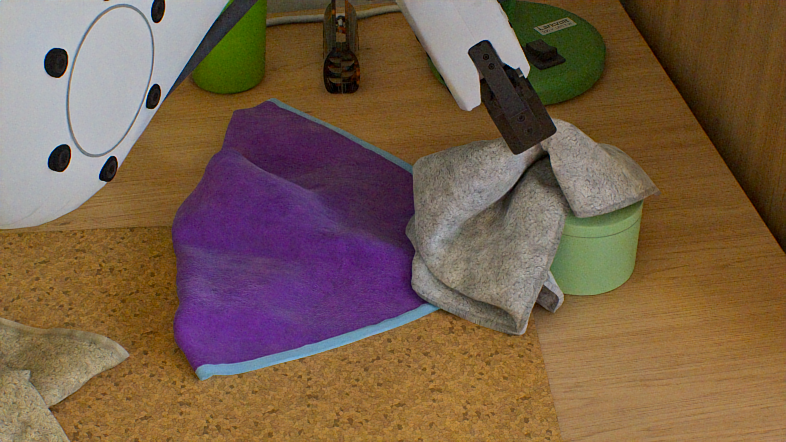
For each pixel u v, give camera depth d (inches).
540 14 47.71
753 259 38.71
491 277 35.99
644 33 50.35
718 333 36.31
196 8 14.81
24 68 12.38
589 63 45.29
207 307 35.64
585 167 35.67
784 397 34.47
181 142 43.18
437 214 36.71
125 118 13.92
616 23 48.99
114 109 13.61
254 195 38.38
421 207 37.08
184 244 38.66
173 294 37.31
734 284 37.86
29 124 12.60
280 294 36.70
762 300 37.34
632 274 38.19
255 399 34.22
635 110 44.62
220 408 33.98
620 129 43.76
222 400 34.19
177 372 34.96
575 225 36.10
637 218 36.79
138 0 13.56
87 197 14.05
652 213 40.35
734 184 41.47
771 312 36.96
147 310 36.81
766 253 38.92
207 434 33.30
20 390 32.78
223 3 15.78
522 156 35.93
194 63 16.20
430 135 43.49
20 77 12.37
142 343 35.80
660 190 41.24
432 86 45.73
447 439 33.18
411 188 41.13
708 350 35.81
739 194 41.08
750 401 34.36
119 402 34.13
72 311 36.77
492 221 37.86
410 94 45.35
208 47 16.28
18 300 37.12
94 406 34.02
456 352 35.55
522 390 34.47
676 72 47.68
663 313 36.93
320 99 45.11
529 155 36.05
